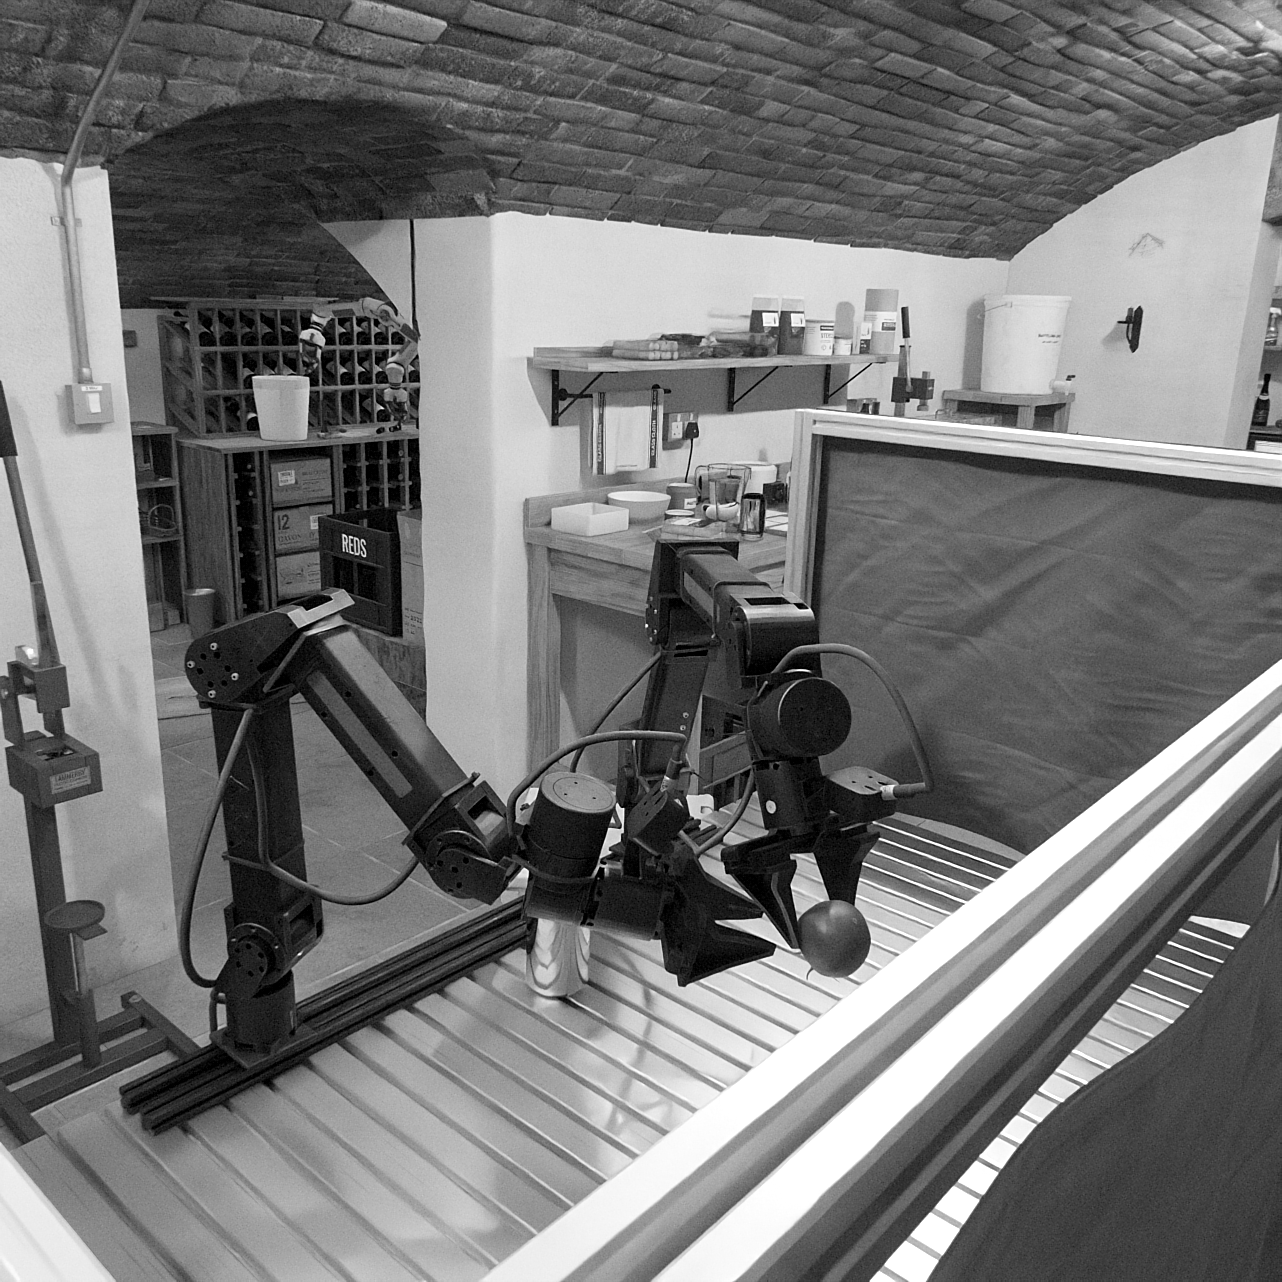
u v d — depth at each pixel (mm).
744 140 3243
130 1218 906
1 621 2311
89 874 2559
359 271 5798
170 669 4826
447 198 3081
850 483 1606
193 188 4436
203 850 894
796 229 3930
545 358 3172
